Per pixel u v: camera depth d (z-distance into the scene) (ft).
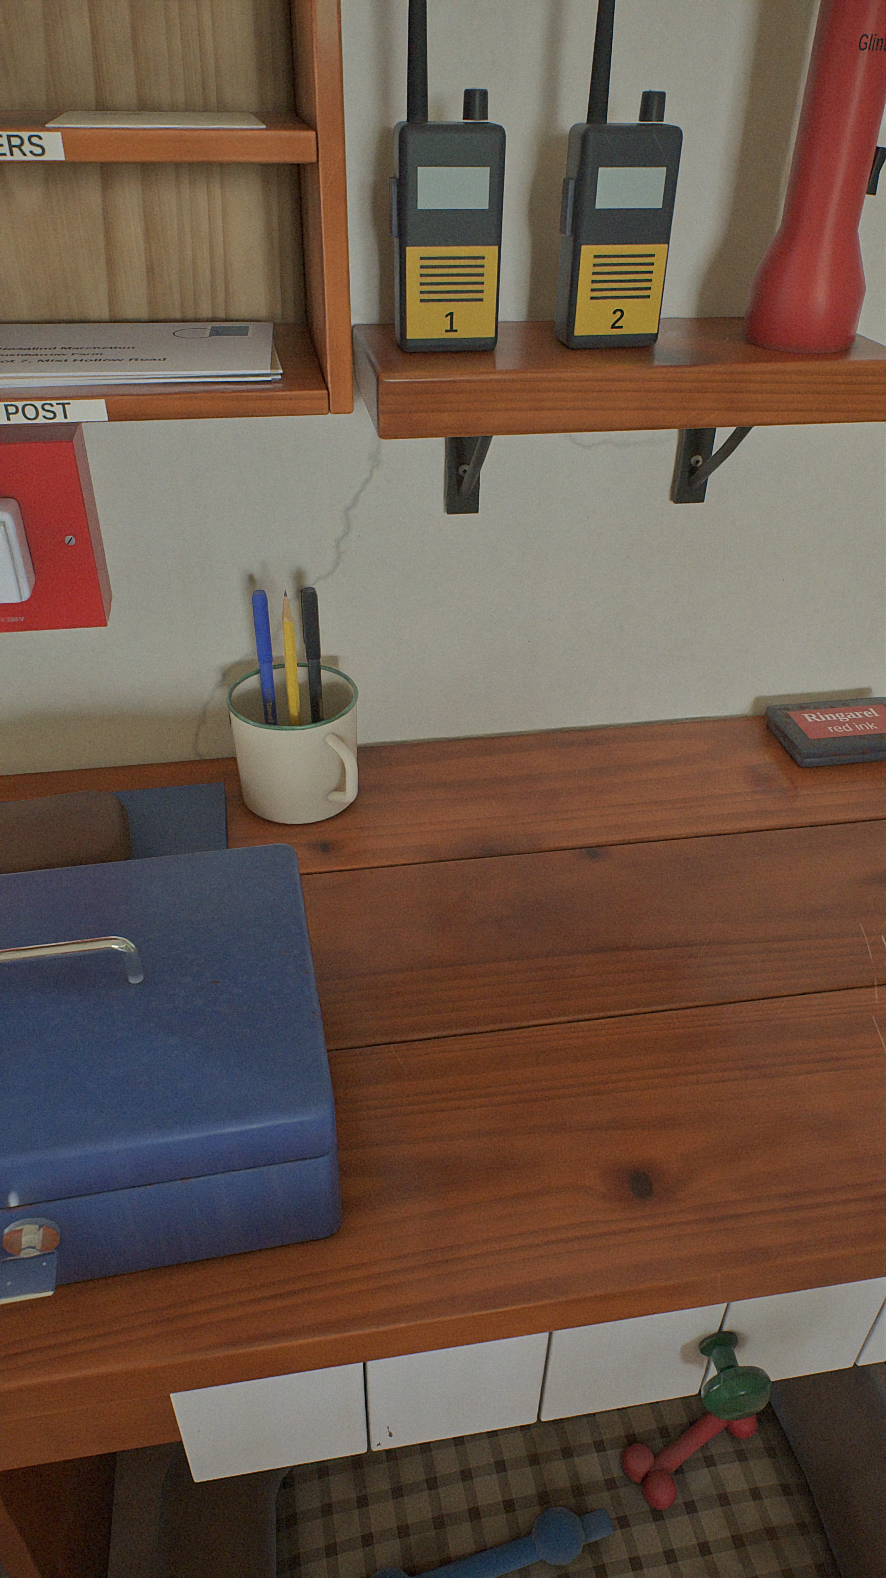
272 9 1.745
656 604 2.560
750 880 2.219
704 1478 3.344
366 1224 1.555
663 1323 1.637
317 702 2.356
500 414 1.810
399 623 2.474
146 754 2.562
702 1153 1.664
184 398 1.601
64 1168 1.325
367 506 2.298
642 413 1.851
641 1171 1.636
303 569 2.357
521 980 1.969
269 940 1.627
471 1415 1.707
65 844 2.065
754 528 2.486
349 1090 1.755
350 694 2.375
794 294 1.859
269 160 1.443
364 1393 1.620
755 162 2.036
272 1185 1.431
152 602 2.341
